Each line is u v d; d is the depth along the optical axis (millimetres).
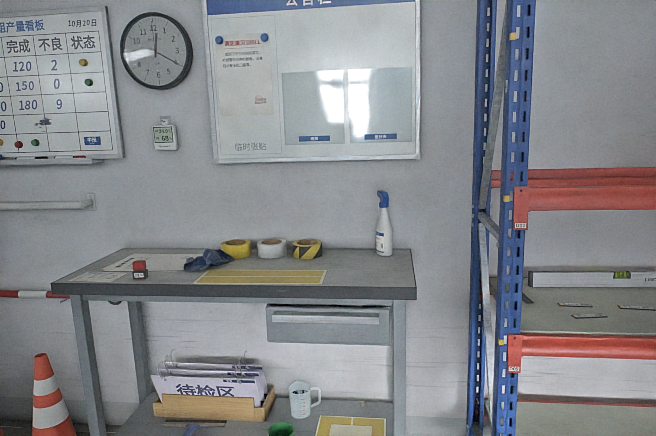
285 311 1526
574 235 1779
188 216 1963
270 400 1953
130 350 2123
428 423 2005
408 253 1796
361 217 1871
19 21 1880
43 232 2064
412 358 1958
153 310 2069
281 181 1884
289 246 1932
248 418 1877
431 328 1922
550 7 1642
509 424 1413
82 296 1644
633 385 1861
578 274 1627
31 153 1983
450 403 1975
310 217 1897
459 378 1948
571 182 1648
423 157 1795
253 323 2020
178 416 1917
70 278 1633
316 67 1768
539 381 1907
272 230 1928
